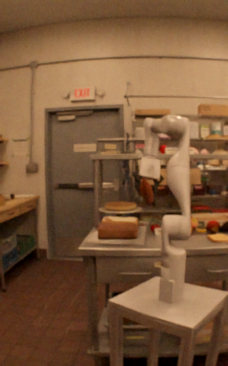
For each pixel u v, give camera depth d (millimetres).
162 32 3629
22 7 3151
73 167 4001
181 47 3621
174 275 1031
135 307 1019
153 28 3636
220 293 1079
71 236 4078
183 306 1001
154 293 1136
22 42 3834
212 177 3719
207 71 3613
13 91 3901
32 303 2606
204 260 1384
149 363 1328
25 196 3662
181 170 1086
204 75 3622
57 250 4115
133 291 1165
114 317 1073
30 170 3912
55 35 3779
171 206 3803
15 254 3243
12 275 3322
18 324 2180
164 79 3684
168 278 1038
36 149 3927
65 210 4058
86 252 1428
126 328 1522
